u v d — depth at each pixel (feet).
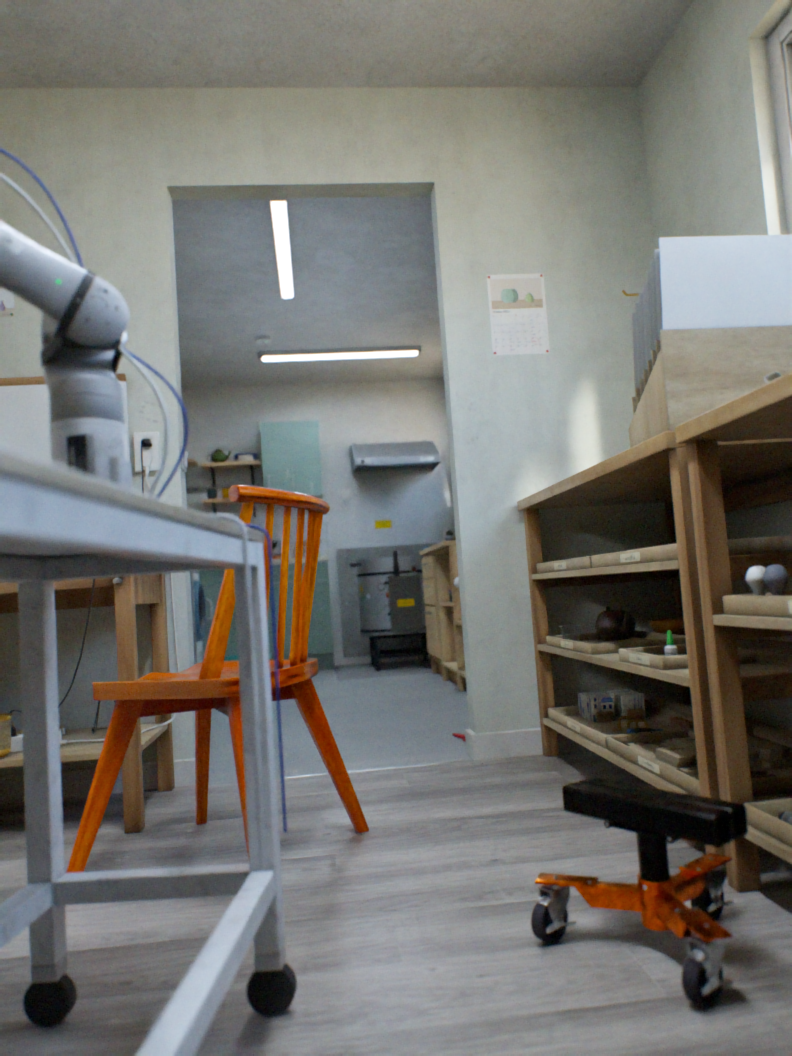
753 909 4.552
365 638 22.023
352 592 22.090
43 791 3.832
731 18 7.689
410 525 22.507
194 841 6.582
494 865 5.546
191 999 2.582
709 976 3.553
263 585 3.941
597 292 9.527
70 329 3.280
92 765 8.531
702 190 8.427
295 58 8.854
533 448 9.294
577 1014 3.582
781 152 7.326
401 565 19.622
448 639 16.659
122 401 3.455
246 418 22.295
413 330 18.443
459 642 14.801
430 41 8.727
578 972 3.962
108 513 2.081
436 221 9.467
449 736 10.417
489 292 9.391
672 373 5.344
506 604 9.114
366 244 13.712
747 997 3.627
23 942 4.782
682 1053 3.239
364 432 22.592
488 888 5.134
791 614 4.168
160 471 3.341
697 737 5.199
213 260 13.937
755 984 3.735
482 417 9.264
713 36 8.030
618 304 9.541
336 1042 3.489
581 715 8.692
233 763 9.625
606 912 4.646
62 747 7.364
